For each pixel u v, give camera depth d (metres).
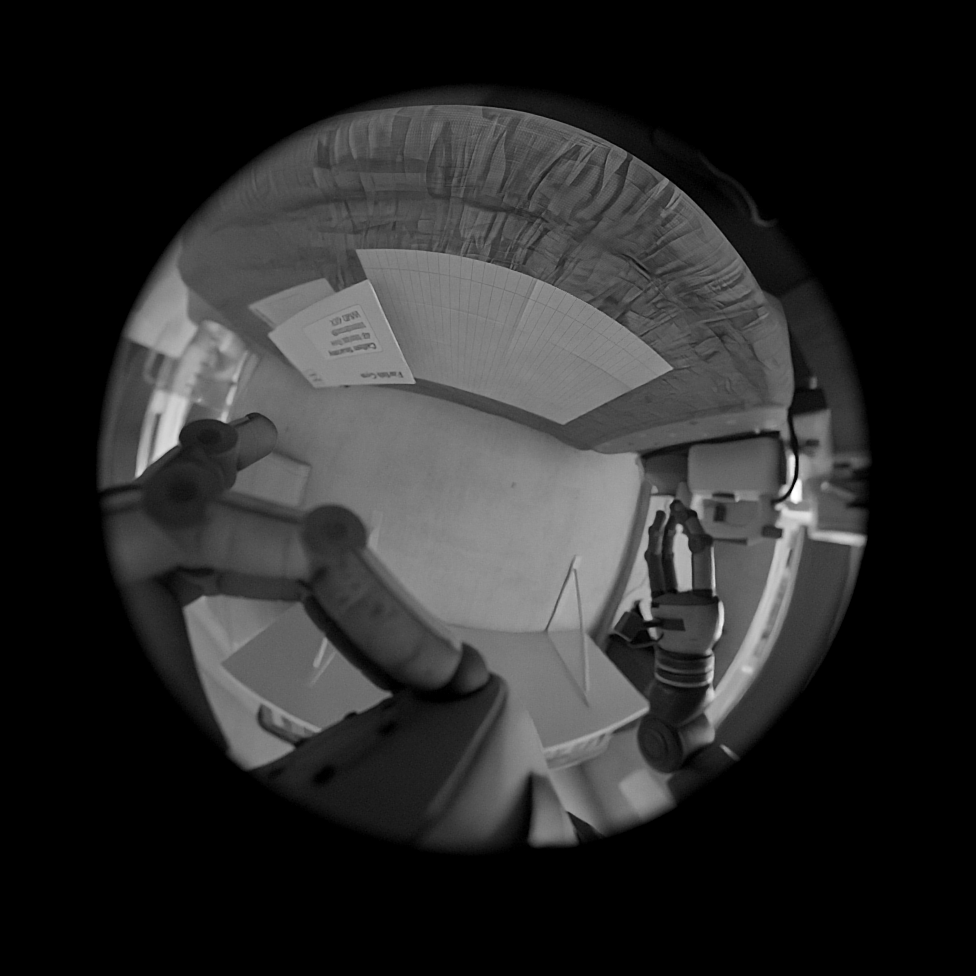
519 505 0.352
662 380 0.110
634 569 0.357
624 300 0.067
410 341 0.162
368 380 0.184
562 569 0.358
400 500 0.321
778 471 0.063
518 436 0.359
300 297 0.089
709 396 0.092
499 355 0.161
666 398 0.126
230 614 0.156
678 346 0.074
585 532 0.370
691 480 0.182
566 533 0.363
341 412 0.310
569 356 0.134
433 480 0.332
